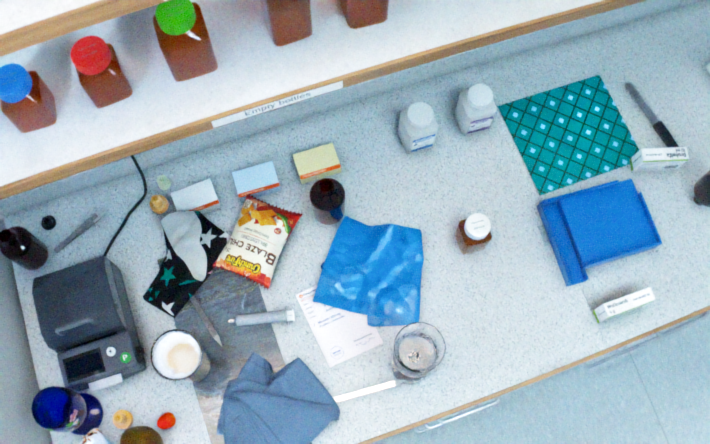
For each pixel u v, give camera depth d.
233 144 1.420
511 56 1.487
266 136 1.426
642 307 1.307
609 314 1.240
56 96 0.896
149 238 1.355
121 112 0.887
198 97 0.893
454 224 1.363
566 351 1.280
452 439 2.085
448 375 1.268
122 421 1.206
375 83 1.404
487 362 1.275
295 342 1.289
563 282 1.324
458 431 2.093
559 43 1.499
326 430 1.236
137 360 1.211
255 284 1.324
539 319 1.301
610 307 1.244
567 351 1.280
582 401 2.119
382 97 1.454
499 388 1.259
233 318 1.289
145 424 1.238
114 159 0.886
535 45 1.480
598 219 1.344
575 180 1.391
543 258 1.340
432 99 1.453
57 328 1.140
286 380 1.253
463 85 1.464
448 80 1.468
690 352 2.165
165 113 0.886
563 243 1.345
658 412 2.103
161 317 1.304
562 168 1.399
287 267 1.336
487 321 1.300
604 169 1.399
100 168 1.334
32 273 1.331
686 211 1.371
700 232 1.356
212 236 1.340
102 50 0.815
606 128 1.429
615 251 1.323
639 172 1.399
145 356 1.279
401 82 1.436
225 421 1.235
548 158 1.407
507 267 1.334
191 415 1.244
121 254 1.344
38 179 0.862
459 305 1.311
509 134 1.426
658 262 1.336
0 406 1.113
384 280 1.317
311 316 1.303
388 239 1.304
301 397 1.243
